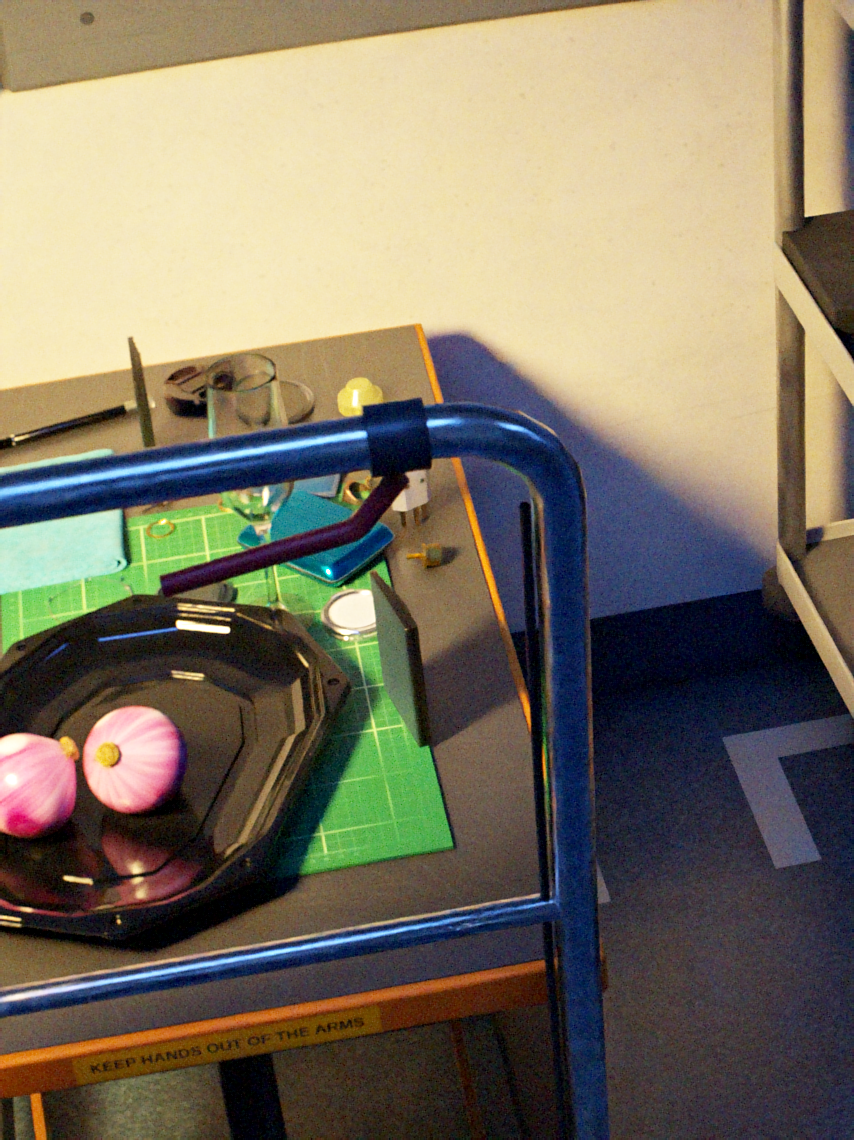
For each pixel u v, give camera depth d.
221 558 1.278
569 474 1.303
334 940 1.533
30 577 1.980
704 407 2.514
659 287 2.421
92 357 2.284
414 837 1.758
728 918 2.426
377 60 2.202
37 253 2.208
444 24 2.182
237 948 1.525
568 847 1.513
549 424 2.473
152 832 1.754
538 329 2.409
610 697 2.682
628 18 2.250
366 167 2.259
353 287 2.325
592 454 2.508
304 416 2.168
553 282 2.384
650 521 2.574
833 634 2.451
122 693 1.872
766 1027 2.316
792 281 2.302
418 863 1.743
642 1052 2.290
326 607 1.943
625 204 2.359
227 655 1.902
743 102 2.333
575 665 1.401
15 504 1.211
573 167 2.321
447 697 1.882
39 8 2.056
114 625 1.905
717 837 2.515
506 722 1.861
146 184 2.203
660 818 2.536
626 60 2.273
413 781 1.804
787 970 2.373
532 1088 2.001
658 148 2.335
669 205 2.373
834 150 2.390
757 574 2.652
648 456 2.529
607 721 2.651
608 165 2.330
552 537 1.328
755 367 2.505
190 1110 2.224
